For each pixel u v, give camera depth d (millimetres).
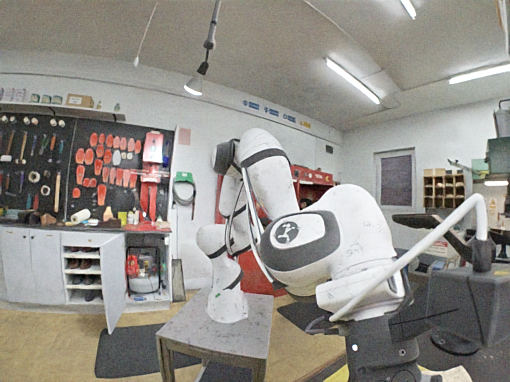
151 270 1841
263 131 473
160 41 1612
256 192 425
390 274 108
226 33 1562
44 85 1385
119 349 1065
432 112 2321
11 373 459
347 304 140
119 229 1537
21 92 1166
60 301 1197
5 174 1201
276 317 1821
